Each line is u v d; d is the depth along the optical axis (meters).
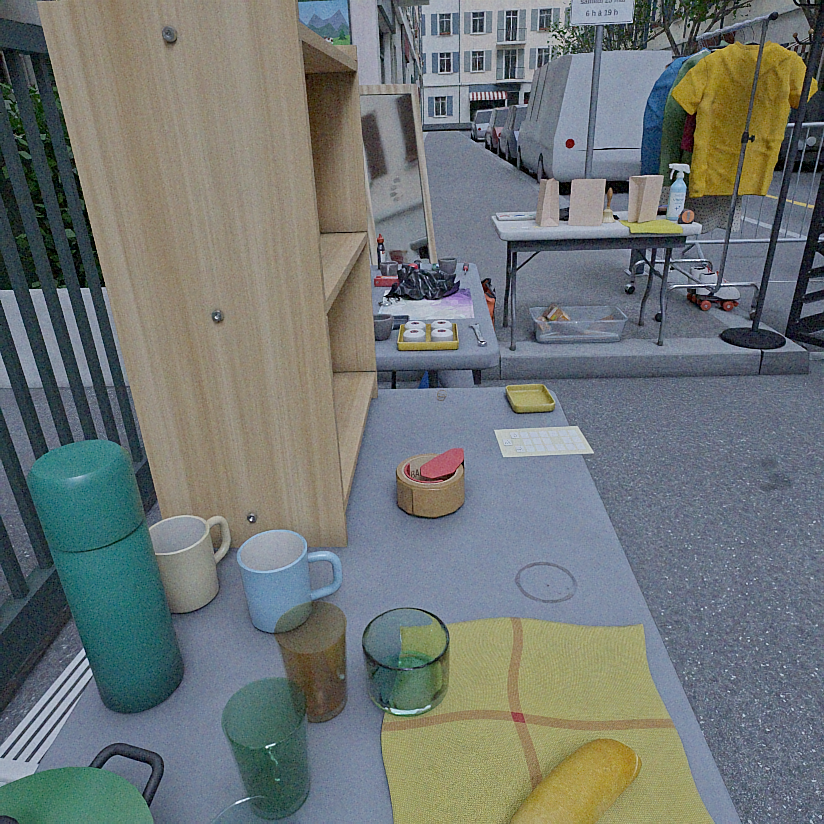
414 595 0.739
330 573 0.780
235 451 0.772
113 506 0.520
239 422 0.754
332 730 0.579
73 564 0.525
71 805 0.416
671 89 3.311
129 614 0.559
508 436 1.093
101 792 0.430
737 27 3.187
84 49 0.591
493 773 0.535
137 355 0.722
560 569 0.772
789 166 2.925
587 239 3.007
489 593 0.738
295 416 0.748
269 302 0.689
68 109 0.614
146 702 0.601
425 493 0.859
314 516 0.809
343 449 0.954
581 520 0.863
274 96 0.602
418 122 3.205
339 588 0.755
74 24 0.583
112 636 0.560
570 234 2.960
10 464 1.541
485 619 0.699
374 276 2.199
